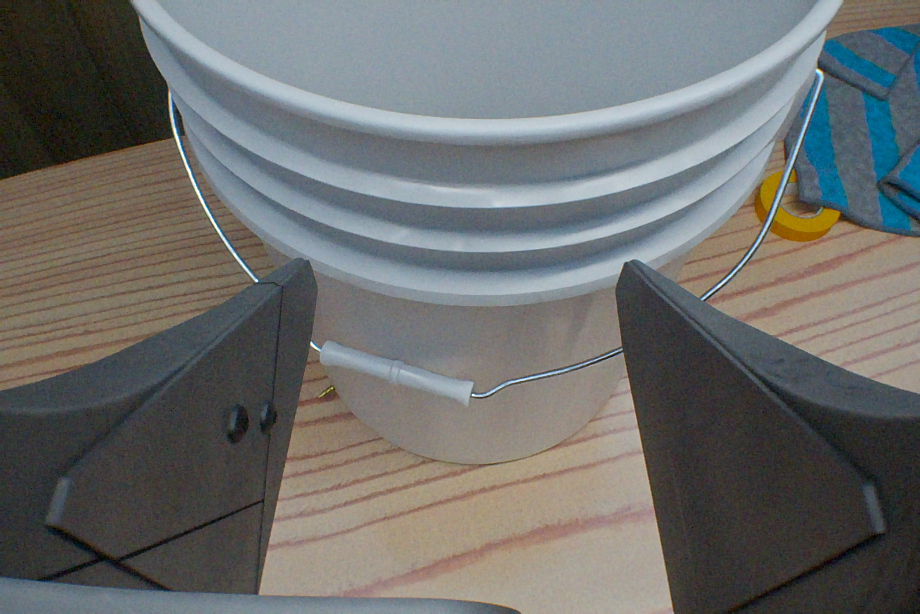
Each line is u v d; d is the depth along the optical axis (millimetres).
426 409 441
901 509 59
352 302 344
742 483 92
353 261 295
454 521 514
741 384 91
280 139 252
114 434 73
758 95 257
